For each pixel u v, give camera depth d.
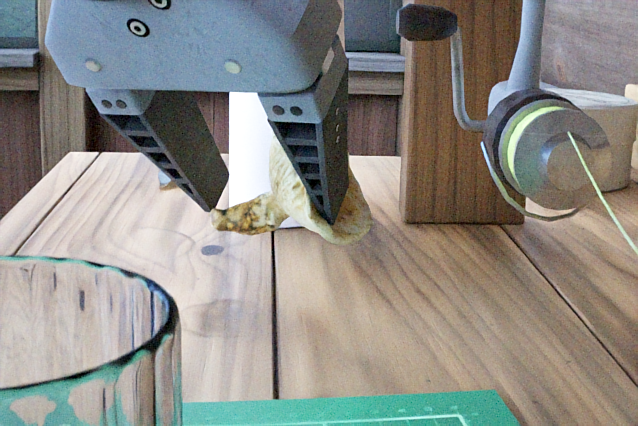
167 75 0.322
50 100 1.772
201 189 0.399
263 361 0.397
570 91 0.782
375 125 1.891
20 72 1.755
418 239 0.582
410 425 0.336
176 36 0.304
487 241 0.582
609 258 0.553
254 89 0.314
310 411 0.345
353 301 0.472
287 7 0.298
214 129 1.875
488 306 0.469
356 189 0.417
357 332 0.432
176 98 0.376
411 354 0.408
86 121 1.790
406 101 0.611
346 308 0.462
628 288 0.500
